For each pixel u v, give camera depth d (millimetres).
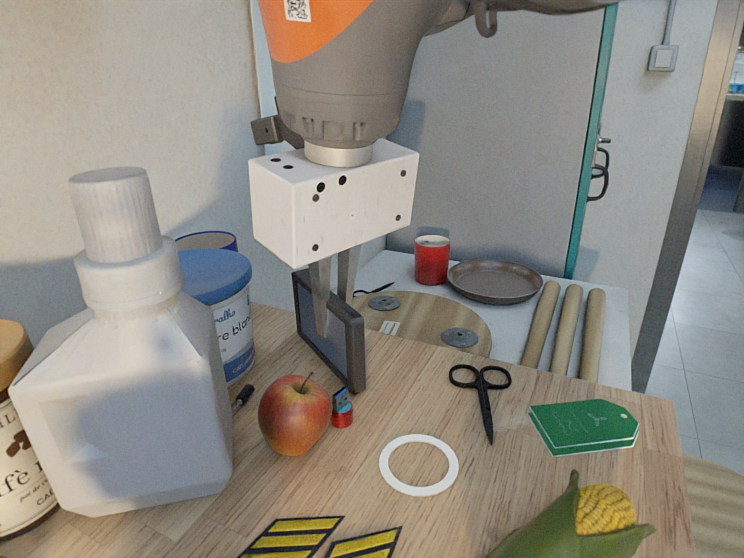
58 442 287
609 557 243
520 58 947
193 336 296
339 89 308
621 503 275
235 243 570
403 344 534
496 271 1094
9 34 397
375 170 380
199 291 414
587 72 904
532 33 919
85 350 276
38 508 315
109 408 285
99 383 277
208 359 296
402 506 336
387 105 329
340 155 358
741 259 3036
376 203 400
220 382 342
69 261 489
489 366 484
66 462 294
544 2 194
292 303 905
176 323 291
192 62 589
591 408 424
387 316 866
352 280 466
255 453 385
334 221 375
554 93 945
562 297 979
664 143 1410
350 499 342
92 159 493
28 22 409
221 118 653
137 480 313
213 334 339
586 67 901
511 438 396
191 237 597
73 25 447
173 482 322
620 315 904
